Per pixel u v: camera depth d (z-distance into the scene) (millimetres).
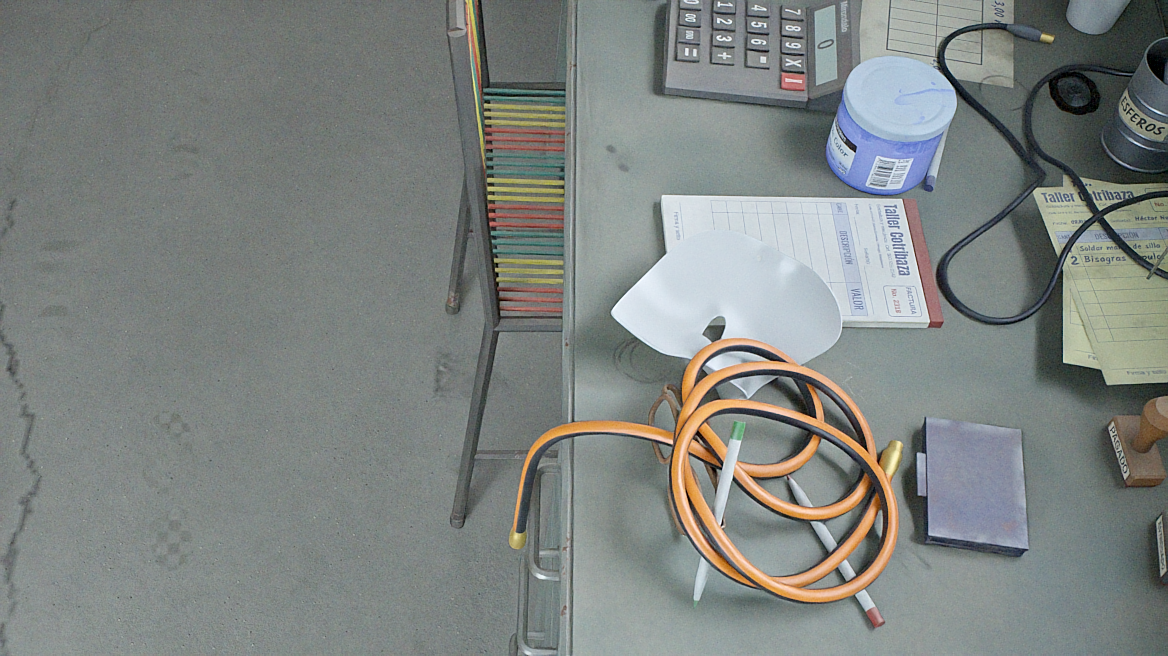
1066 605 1043
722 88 1299
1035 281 1208
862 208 1233
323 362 2076
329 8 2485
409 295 2148
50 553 1895
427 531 1930
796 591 1009
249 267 2168
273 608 1861
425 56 2427
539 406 2046
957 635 1027
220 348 2084
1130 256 1184
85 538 1909
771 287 1159
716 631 1023
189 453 1986
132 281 2146
